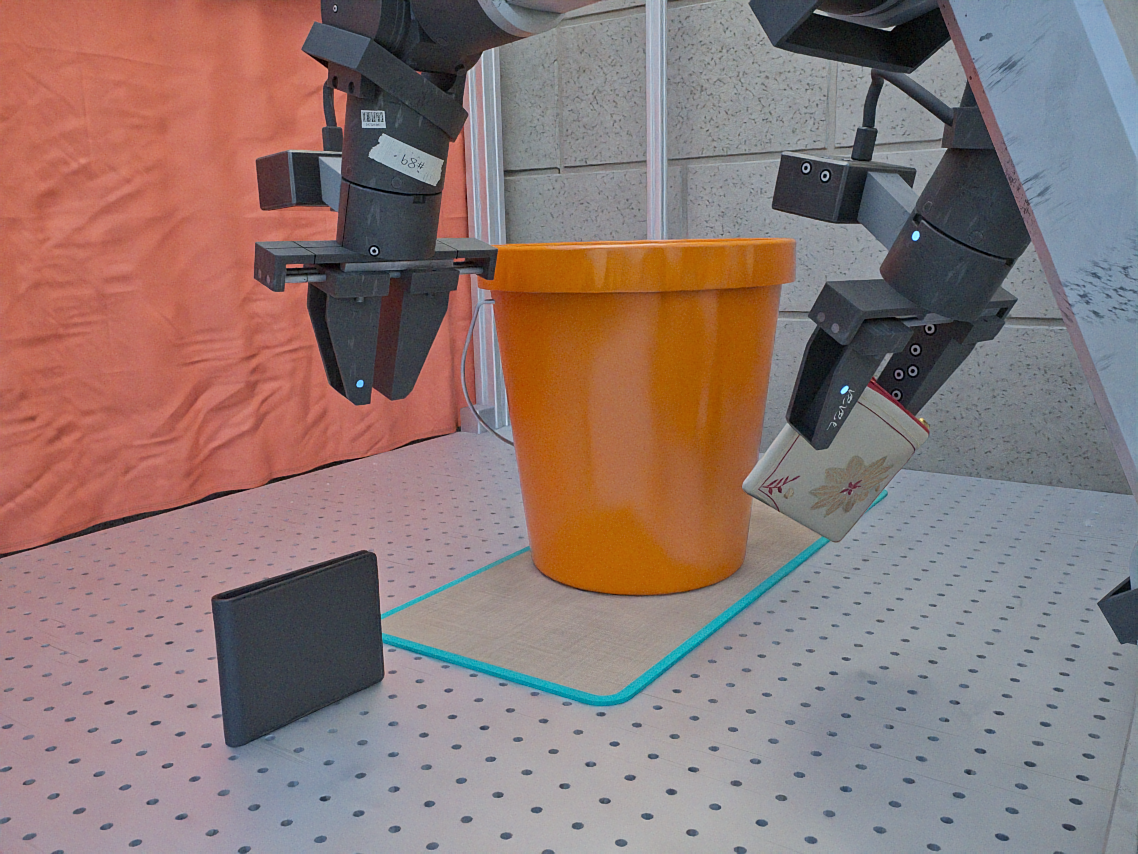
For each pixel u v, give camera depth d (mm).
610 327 698
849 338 469
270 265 511
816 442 527
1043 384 1104
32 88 917
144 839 477
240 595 551
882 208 513
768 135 1235
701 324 702
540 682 625
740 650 673
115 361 1011
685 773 522
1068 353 1084
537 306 721
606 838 468
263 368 1161
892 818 479
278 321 1164
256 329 1147
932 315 505
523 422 774
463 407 1443
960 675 628
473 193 1402
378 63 482
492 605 757
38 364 941
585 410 725
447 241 599
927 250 479
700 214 1308
